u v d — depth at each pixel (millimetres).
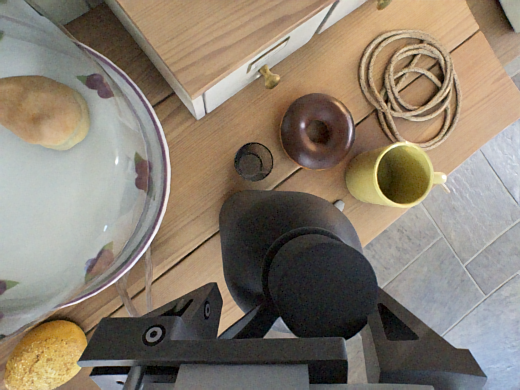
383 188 440
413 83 450
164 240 402
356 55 435
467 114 465
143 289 404
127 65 389
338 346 90
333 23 419
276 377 88
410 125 450
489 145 1495
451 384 107
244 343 95
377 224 447
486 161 1500
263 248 150
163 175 297
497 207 1513
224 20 296
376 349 112
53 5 348
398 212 452
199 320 125
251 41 300
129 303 371
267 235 152
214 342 97
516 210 1529
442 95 446
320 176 432
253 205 173
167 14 288
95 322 392
